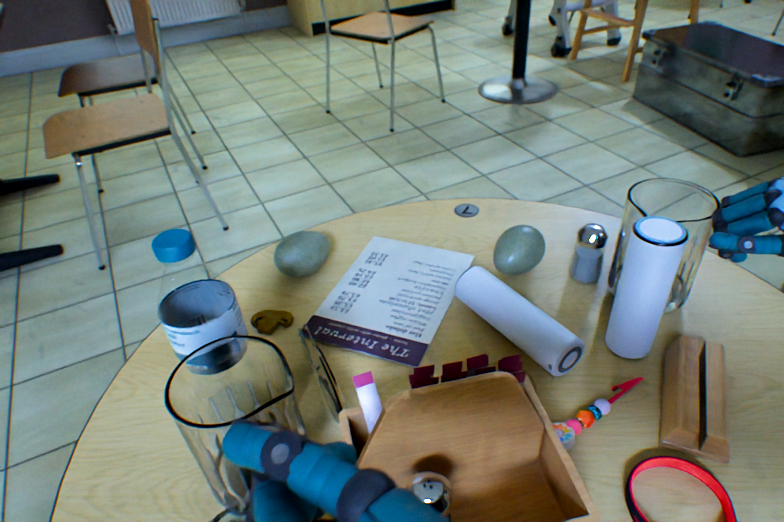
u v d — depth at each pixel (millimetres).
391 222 819
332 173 2479
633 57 3104
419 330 631
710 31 2725
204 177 2513
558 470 441
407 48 3903
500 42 3900
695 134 2597
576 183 2296
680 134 2605
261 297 697
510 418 435
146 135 1866
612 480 478
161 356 624
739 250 423
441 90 3018
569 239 761
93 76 2363
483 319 645
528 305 592
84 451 529
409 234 791
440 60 3654
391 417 400
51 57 3959
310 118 2992
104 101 3371
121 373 607
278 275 731
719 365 529
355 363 601
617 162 2421
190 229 2171
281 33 4393
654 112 2819
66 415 1474
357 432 492
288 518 156
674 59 2630
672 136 2593
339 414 475
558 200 2198
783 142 2413
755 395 540
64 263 2032
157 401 573
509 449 462
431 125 2836
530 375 575
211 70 3741
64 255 2074
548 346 551
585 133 2667
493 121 2835
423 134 2755
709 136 2528
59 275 1975
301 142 2756
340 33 2751
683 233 497
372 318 651
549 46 3769
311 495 157
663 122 2719
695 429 475
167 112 1830
